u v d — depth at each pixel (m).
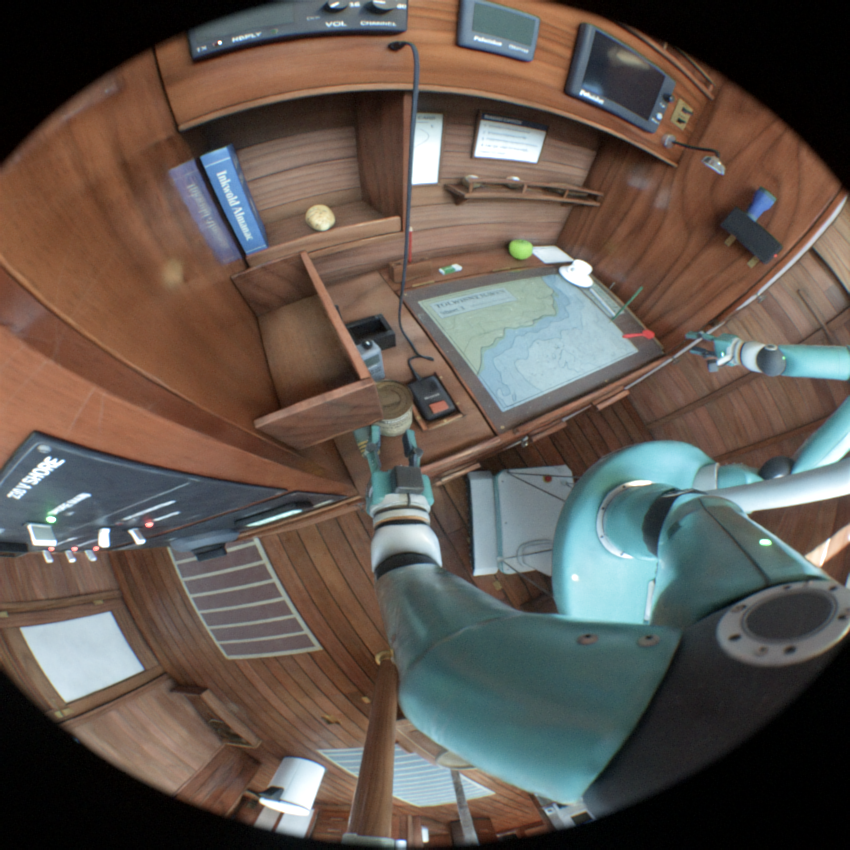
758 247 0.185
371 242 0.404
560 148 0.383
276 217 0.434
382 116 0.199
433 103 0.239
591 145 0.359
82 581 0.659
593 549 0.362
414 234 0.634
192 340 0.126
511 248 0.724
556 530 0.431
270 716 0.671
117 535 0.185
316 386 0.273
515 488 1.109
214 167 0.172
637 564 0.343
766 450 0.705
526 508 1.076
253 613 1.013
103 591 0.771
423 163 0.405
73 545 0.148
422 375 0.580
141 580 0.987
